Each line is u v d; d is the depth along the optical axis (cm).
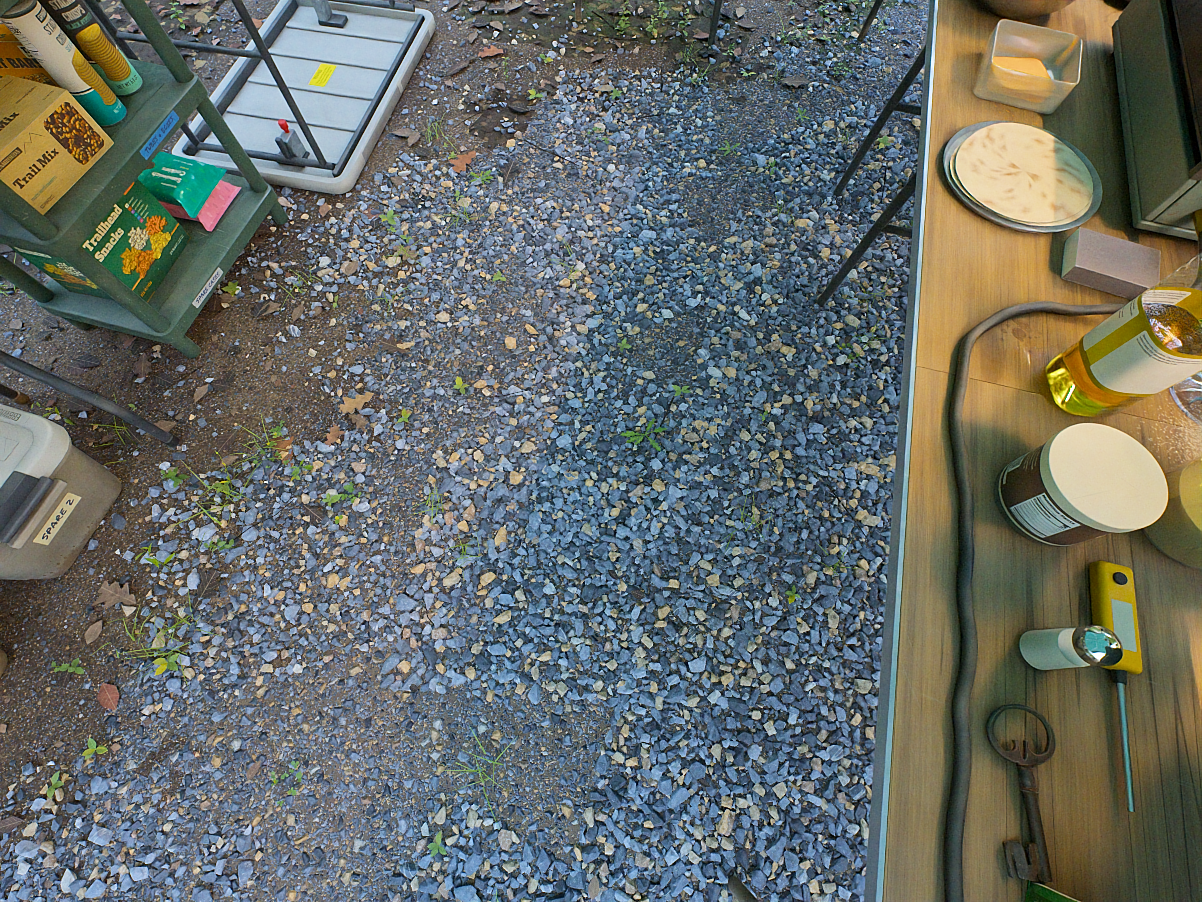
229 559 130.9
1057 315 70.2
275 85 194.4
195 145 176.8
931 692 52.8
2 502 108.2
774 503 137.2
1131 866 47.5
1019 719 51.9
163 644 124.2
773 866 108.7
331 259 167.7
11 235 112.9
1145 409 65.0
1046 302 69.4
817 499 138.9
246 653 123.3
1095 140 82.9
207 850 109.3
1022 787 49.2
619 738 117.1
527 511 136.6
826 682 121.5
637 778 114.8
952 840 47.2
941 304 70.8
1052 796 49.5
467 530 134.7
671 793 113.3
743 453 143.1
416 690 119.8
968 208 77.3
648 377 152.0
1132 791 48.7
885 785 49.8
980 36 92.6
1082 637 47.3
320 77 197.0
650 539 134.3
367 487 138.9
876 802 50.3
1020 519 57.5
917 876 47.1
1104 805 49.3
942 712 52.1
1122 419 64.5
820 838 110.8
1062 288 71.9
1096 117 84.9
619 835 110.3
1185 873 47.3
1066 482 52.0
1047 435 63.6
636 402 149.1
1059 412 64.8
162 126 127.3
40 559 121.1
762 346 156.8
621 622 126.5
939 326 69.4
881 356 155.0
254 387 150.0
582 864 108.7
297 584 129.7
